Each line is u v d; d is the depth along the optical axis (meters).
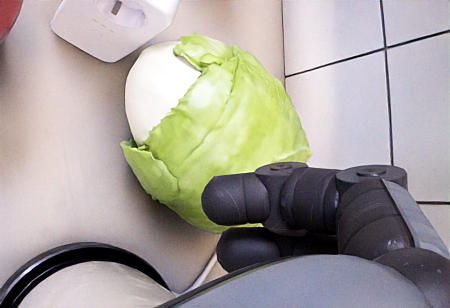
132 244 0.394
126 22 0.316
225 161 0.291
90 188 0.373
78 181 0.367
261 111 0.295
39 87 0.351
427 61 0.374
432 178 0.367
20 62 0.342
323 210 0.097
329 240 0.112
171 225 0.421
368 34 0.431
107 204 0.382
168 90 0.297
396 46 0.408
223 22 0.482
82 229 0.365
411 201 0.077
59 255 0.330
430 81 0.372
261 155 0.297
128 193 0.395
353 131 0.443
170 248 0.418
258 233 0.122
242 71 0.301
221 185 0.113
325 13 0.481
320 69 0.485
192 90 0.286
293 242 0.117
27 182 0.339
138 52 0.413
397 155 0.398
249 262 0.119
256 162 0.298
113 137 0.390
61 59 0.365
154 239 0.408
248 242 0.121
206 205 0.113
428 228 0.063
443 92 0.361
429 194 0.369
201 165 0.294
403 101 0.395
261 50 0.516
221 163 0.291
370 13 0.429
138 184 0.402
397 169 0.094
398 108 0.399
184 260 0.427
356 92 0.442
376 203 0.072
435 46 0.368
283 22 0.539
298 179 0.105
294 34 0.522
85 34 0.344
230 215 0.111
